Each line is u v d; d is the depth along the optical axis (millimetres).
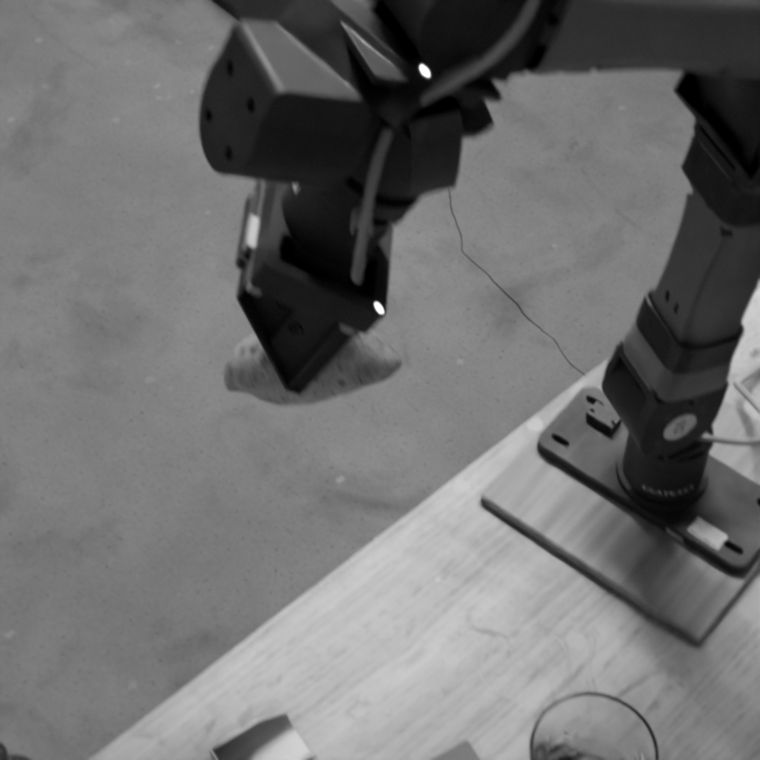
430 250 2423
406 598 1117
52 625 2007
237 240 2436
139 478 2152
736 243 925
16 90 2656
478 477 1184
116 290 2370
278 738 1048
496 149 2566
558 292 2368
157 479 2151
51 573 2056
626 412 1062
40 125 2601
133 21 2772
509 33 702
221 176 2526
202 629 2004
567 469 1175
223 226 2455
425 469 2162
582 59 742
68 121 2608
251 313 826
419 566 1134
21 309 2346
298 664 1084
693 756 1041
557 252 2421
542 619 1107
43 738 1909
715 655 1089
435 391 2248
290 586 2044
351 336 846
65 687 1952
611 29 736
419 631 1100
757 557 1128
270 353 855
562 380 2261
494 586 1124
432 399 2239
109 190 2505
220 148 719
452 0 689
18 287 2374
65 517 2112
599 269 2398
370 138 722
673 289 986
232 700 1067
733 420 1206
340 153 718
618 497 1153
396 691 1071
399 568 1133
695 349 990
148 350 2296
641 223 2460
